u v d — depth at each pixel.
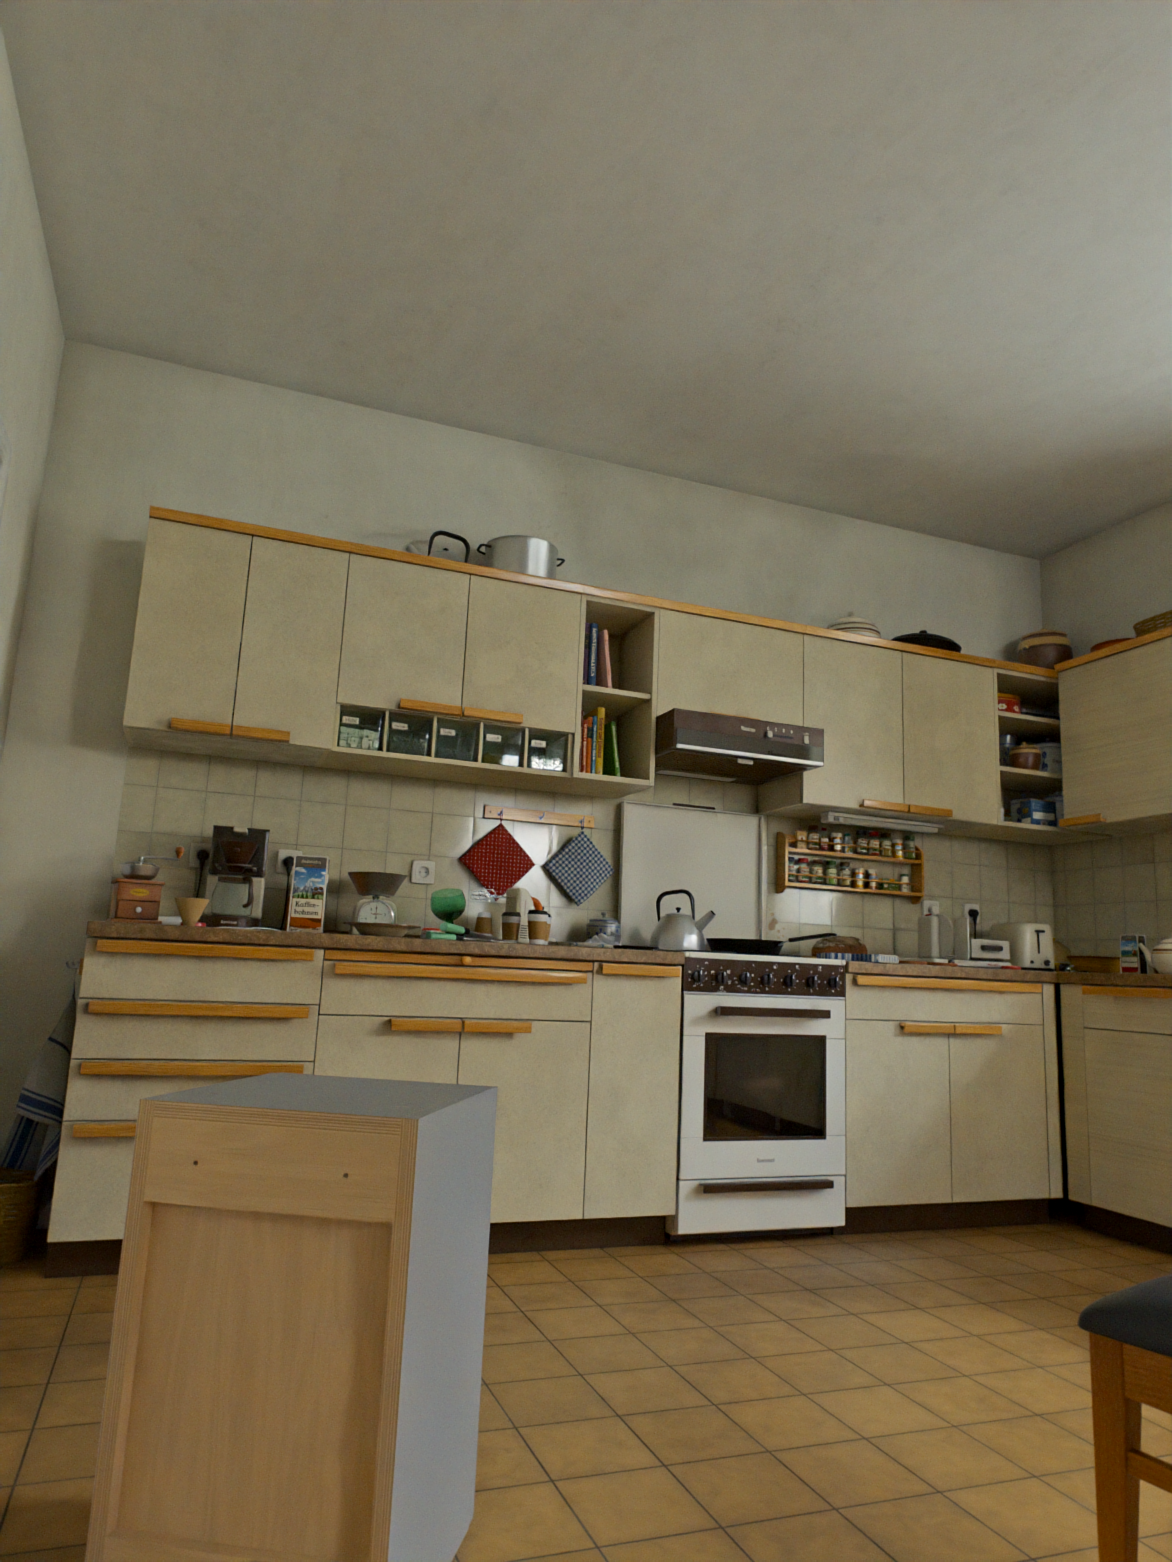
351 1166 1.254
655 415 3.717
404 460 3.770
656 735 3.588
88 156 2.619
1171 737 3.681
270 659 3.158
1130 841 4.185
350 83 2.366
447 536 3.637
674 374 3.457
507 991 2.996
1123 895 4.189
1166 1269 3.092
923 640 4.172
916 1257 3.101
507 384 3.561
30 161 2.645
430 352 3.394
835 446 3.876
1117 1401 1.150
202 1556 1.197
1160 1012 3.315
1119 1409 1.147
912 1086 3.436
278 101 2.425
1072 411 3.572
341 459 3.685
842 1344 2.329
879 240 2.791
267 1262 1.271
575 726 3.487
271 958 2.752
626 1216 3.018
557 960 3.066
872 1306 2.613
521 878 3.640
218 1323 1.267
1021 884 4.482
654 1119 3.095
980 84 2.295
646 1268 2.859
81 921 3.158
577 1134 3.004
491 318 3.202
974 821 4.029
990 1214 3.549
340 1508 1.203
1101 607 4.451
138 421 3.452
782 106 2.376
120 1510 1.244
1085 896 4.367
